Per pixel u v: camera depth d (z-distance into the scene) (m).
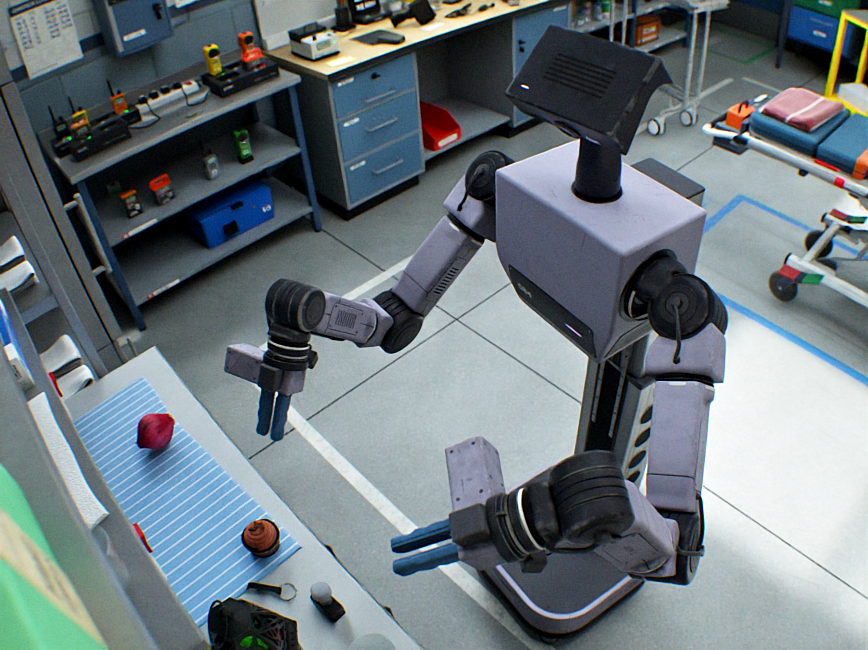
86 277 1.821
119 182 3.001
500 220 1.124
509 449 2.336
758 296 2.835
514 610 1.782
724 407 2.393
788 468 2.162
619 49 0.815
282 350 0.972
